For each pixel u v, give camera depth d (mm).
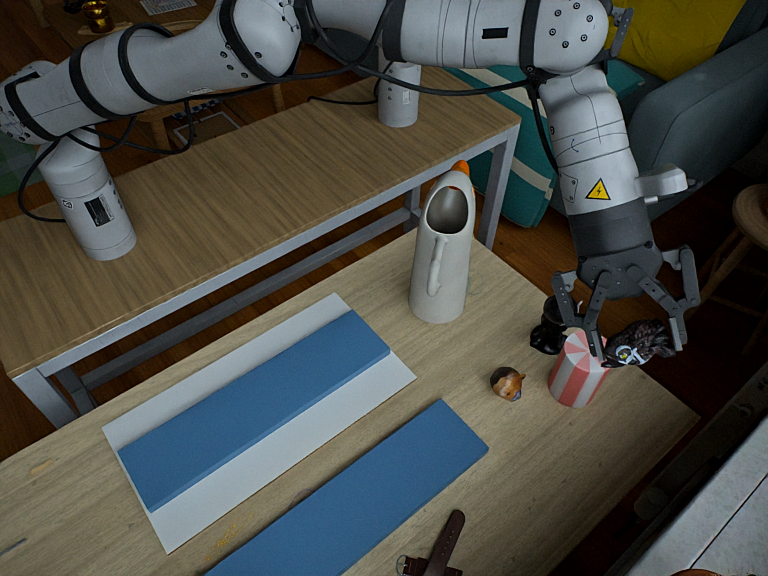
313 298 975
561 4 503
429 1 541
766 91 1685
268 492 758
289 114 1307
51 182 873
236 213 1087
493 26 528
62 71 697
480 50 543
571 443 809
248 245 1032
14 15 3000
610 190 539
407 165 1190
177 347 1649
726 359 1647
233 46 562
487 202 1505
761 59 1570
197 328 1542
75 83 683
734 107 1586
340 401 842
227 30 551
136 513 738
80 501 747
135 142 2289
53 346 884
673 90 1448
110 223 957
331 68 2687
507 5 523
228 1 548
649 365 1630
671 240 1964
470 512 744
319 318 941
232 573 678
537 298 982
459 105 1341
